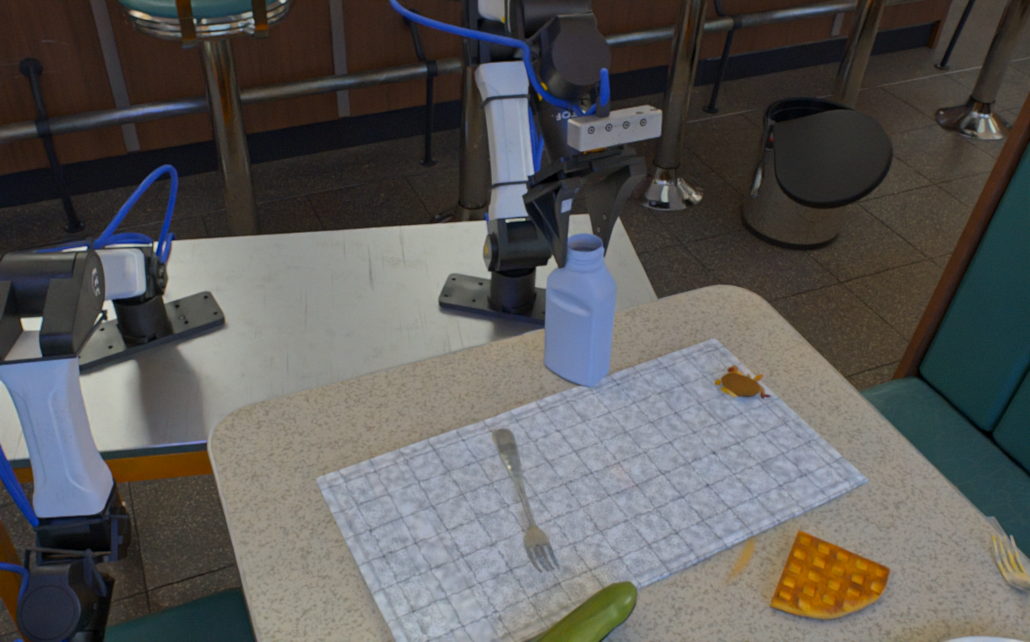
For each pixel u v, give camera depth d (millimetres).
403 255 1398
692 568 883
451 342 1250
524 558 882
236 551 885
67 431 882
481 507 926
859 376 2215
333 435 1001
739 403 1050
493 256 1211
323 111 2832
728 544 900
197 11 1824
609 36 2855
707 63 3334
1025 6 2926
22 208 2663
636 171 932
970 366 1421
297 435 1000
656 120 886
